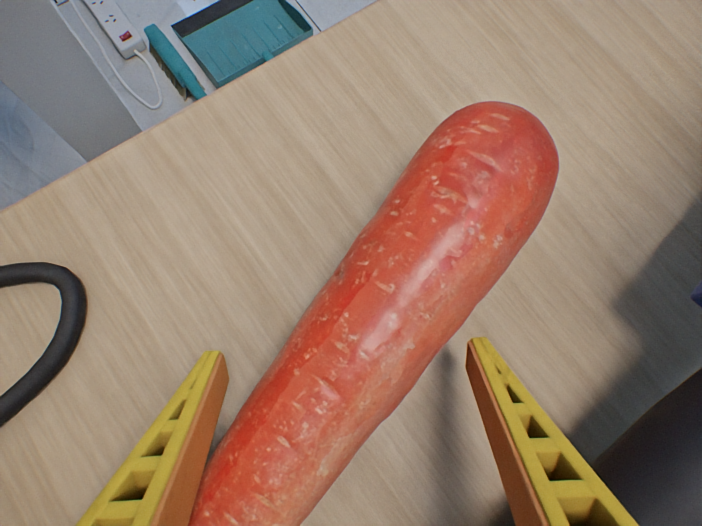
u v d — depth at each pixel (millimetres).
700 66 172
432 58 165
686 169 160
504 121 113
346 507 126
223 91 156
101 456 125
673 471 98
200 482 105
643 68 170
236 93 156
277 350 136
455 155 111
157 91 987
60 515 121
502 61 167
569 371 140
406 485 129
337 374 101
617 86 167
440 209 107
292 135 154
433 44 166
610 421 137
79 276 137
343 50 163
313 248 144
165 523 79
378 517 126
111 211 143
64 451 125
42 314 134
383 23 167
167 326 135
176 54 944
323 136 154
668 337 145
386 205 118
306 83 159
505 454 89
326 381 101
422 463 130
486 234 107
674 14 177
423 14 169
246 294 139
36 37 157
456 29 169
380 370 102
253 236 144
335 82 160
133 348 133
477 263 107
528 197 111
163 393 131
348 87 160
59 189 144
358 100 159
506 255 112
